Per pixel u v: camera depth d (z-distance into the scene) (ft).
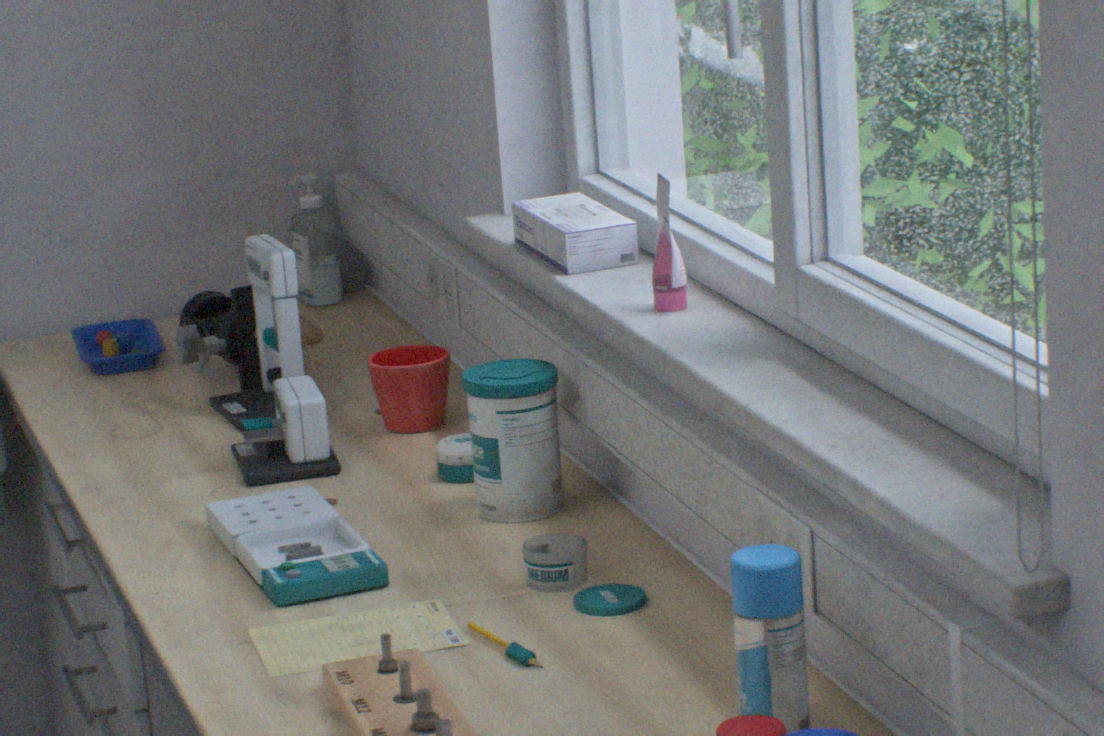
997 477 8.357
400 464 11.802
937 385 8.669
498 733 9.030
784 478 9.312
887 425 8.917
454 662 9.638
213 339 12.851
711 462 9.696
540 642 9.758
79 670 12.772
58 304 14.323
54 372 13.577
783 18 9.403
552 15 11.997
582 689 9.329
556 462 11.011
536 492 10.958
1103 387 7.195
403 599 10.259
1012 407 8.195
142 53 14.146
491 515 11.010
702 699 9.178
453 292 12.556
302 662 9.732
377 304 14.390
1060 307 7.351
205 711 9.380
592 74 11.929
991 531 7.914
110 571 10.810
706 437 9.798
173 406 12.873
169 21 14.149
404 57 13.355
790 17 9.406
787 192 9.590
